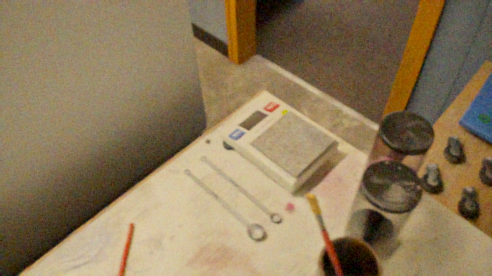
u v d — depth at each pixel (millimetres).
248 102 910
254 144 760
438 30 1330
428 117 1577
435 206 716
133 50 772
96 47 707
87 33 679
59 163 787
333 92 2177
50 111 707
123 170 943
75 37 666
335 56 2371
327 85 2215
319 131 774
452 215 702
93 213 956
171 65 871
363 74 2258
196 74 950
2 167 691
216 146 830
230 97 2190
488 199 915
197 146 833
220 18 2246
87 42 688
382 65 2300
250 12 2163
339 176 768
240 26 2166
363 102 2118
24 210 782
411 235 683
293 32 2542
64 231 904
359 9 2673
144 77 832
